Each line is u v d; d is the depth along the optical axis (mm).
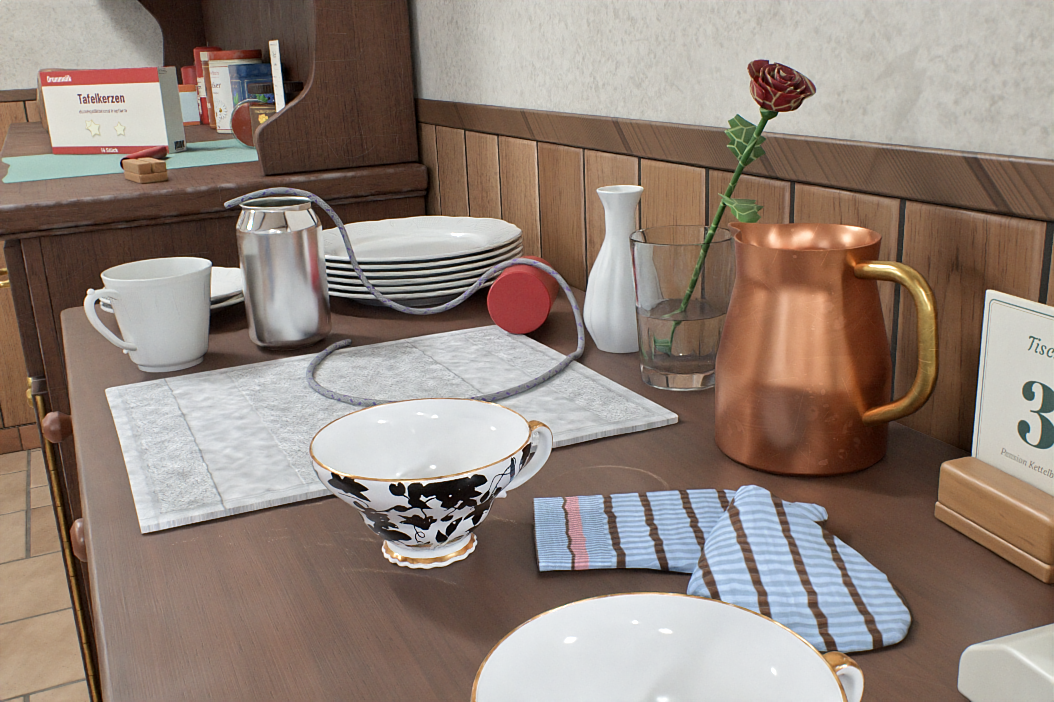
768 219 707
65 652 1905
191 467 581
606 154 899
